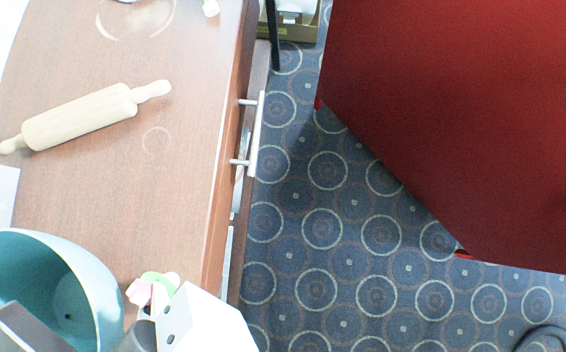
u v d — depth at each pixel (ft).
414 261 3.740
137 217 1.182
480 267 3.737
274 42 3.474
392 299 3.674
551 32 1.064
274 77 4.053
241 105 1.571
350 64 2.497
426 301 3.673
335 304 3.658
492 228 2.545
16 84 1.257
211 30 1.297
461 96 1.758
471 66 1.536
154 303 0.849
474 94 1.662
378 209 3.825
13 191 1.176
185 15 1.307
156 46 1.285
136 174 1.205
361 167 3.897
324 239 3.765
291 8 3.640
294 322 3.623
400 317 3.644
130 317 1.127
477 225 2.732
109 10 1.310
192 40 1.290
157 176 1.205
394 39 1.862
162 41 1.288
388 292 3.685
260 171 3.874
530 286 3.706
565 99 1.214
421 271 3.724
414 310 3.657
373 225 3.796
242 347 0.582
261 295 3.663
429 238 3.782
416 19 1.600
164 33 1.294
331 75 2.912
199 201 1.194
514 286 3.705
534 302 3.677
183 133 1.231
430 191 3.033
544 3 1.004
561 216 1.731
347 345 3.592
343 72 2.687
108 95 1.108
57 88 1.254
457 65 1.610
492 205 2.303
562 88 1.192
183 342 0.526
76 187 1.195
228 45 1.288
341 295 3.674
